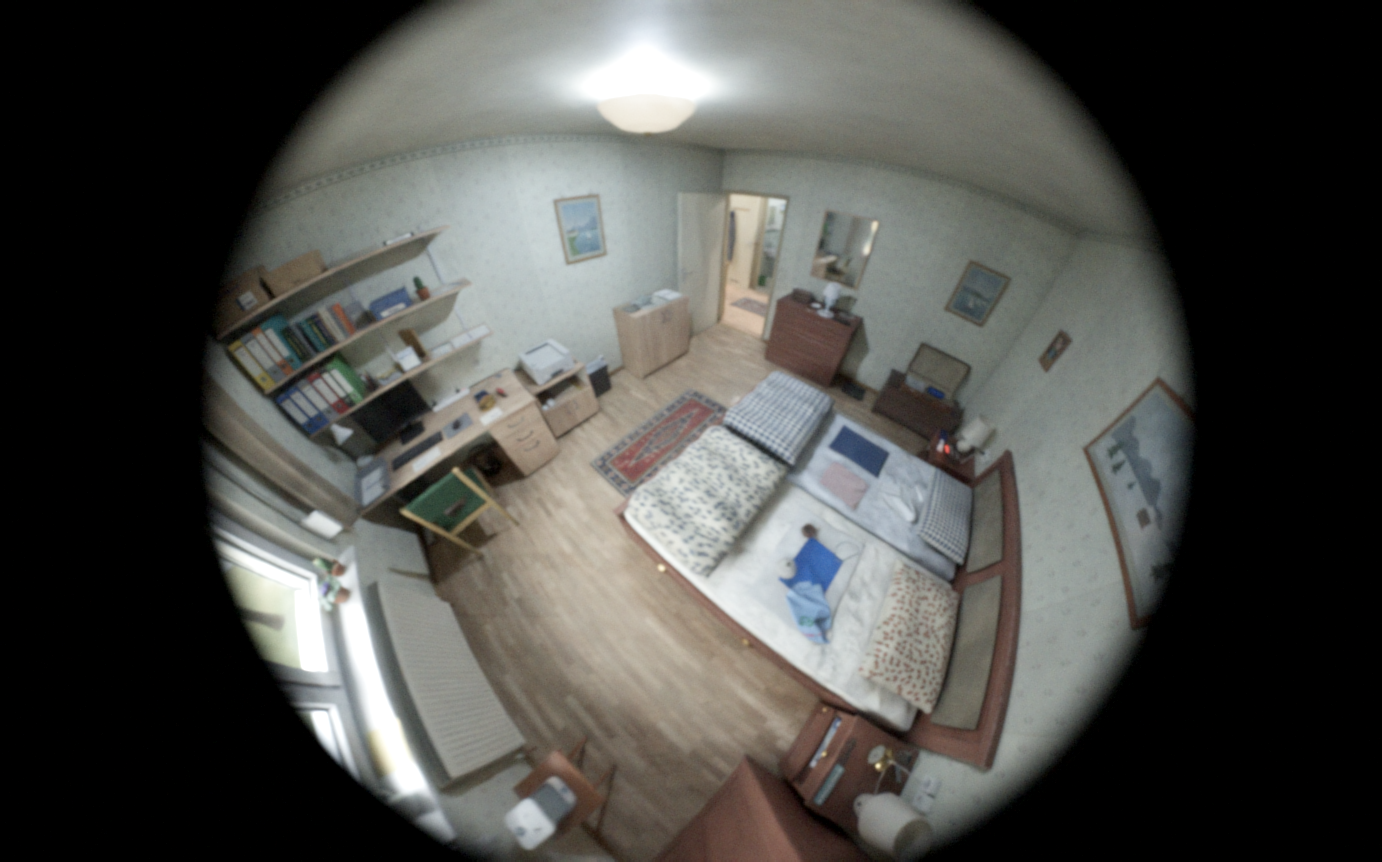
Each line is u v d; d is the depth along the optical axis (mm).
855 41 371
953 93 443
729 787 802
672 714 1163
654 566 1806
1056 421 1037
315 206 663
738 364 3618
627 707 1174
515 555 1768
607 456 2472
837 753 702
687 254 3132
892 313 2642
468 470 1770
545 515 2024
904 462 1867
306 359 857
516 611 1492
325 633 521
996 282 1757
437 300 1535
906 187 1861
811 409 1981
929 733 656
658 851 599
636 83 794
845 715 881
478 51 351
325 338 913
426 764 432
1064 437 931
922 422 2639
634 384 3247
